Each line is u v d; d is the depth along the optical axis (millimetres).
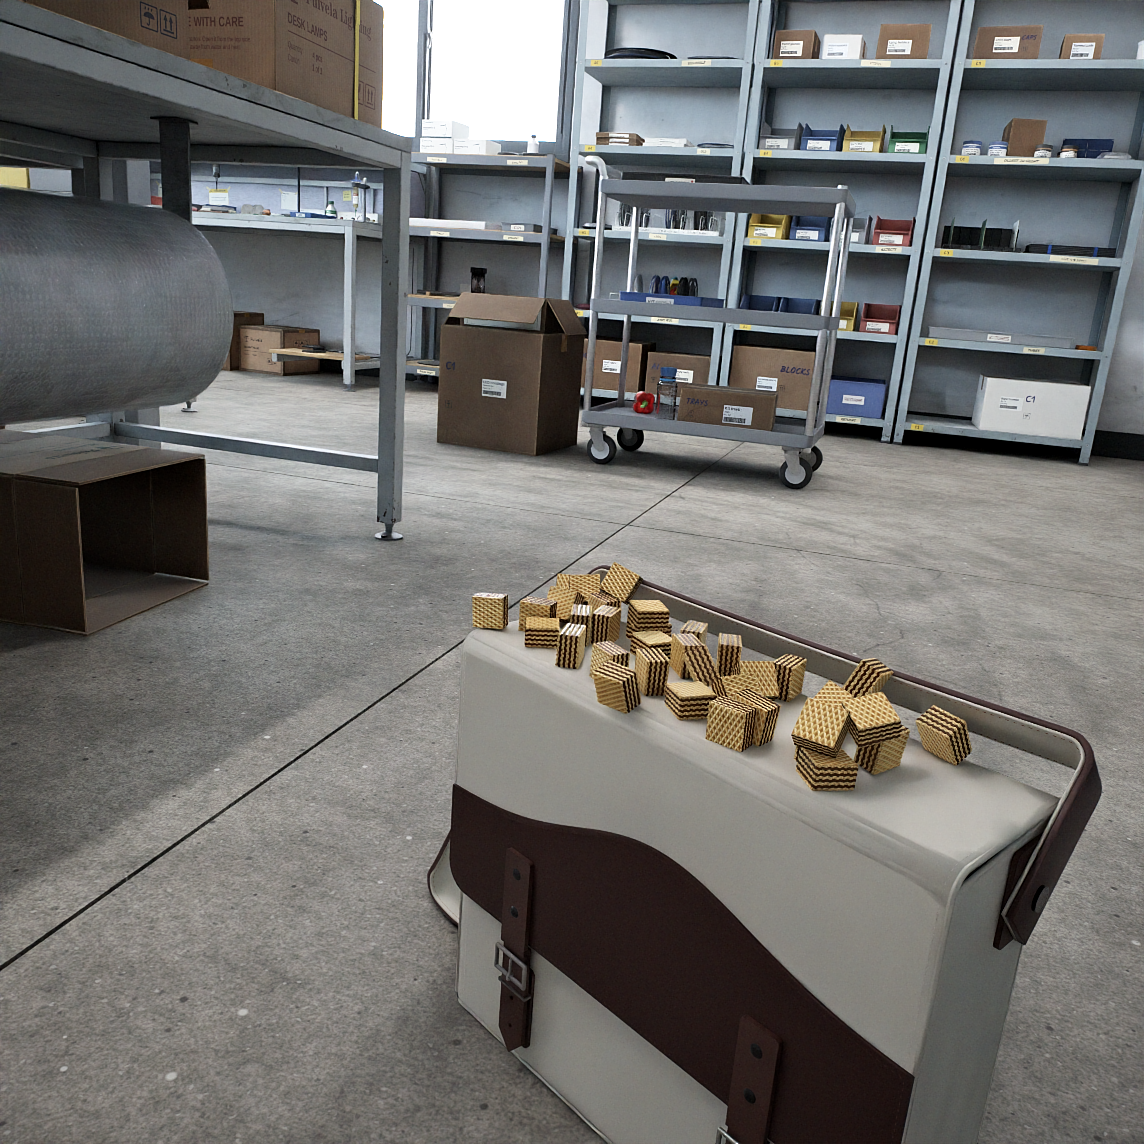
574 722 602
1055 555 2414
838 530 2509
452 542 2110
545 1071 683
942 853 443
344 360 4679
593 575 727
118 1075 669
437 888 874
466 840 704
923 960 443
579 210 4885
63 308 1339
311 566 1861
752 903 514
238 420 3567
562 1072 668
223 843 947
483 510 2433
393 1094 671
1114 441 4375
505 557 2025
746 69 4126
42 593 1433
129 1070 674
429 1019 741
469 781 696
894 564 2212
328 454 2096
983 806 488
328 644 1476
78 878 877
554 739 617
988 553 2382
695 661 589
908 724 1345
